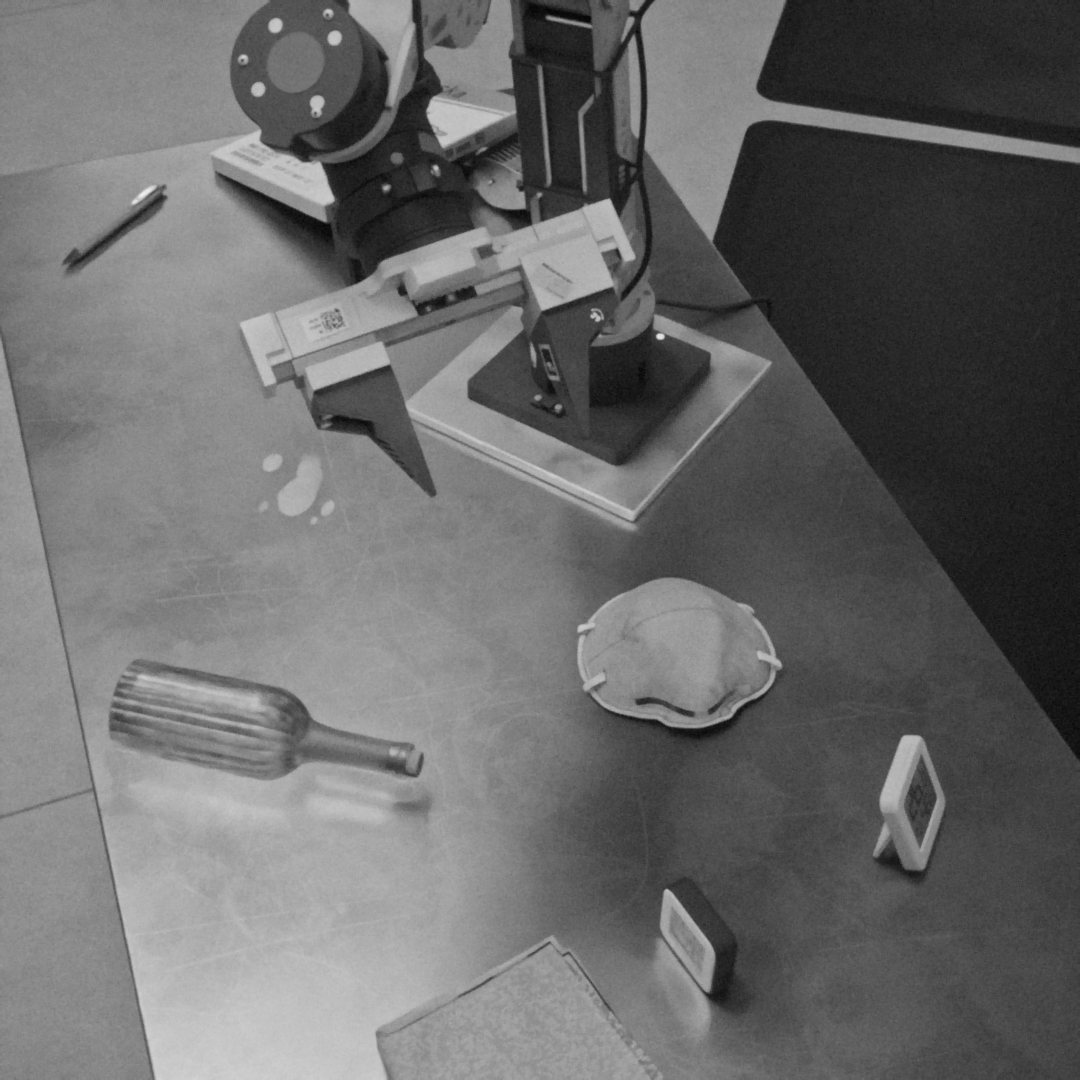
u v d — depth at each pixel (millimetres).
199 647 1176
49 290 1455
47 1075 1881
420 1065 943
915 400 2678
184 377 1377
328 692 1150
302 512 1270
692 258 1498
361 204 785
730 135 3228
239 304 1445
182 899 1035
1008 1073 962
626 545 1250
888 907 1037
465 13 809
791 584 1225
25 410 1347
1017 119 3257
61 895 2043
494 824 1076
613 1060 951
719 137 3223
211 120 3244
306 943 1015
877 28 3494
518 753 1116
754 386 1372
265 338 778
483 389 1333
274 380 774
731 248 2959
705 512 1275
